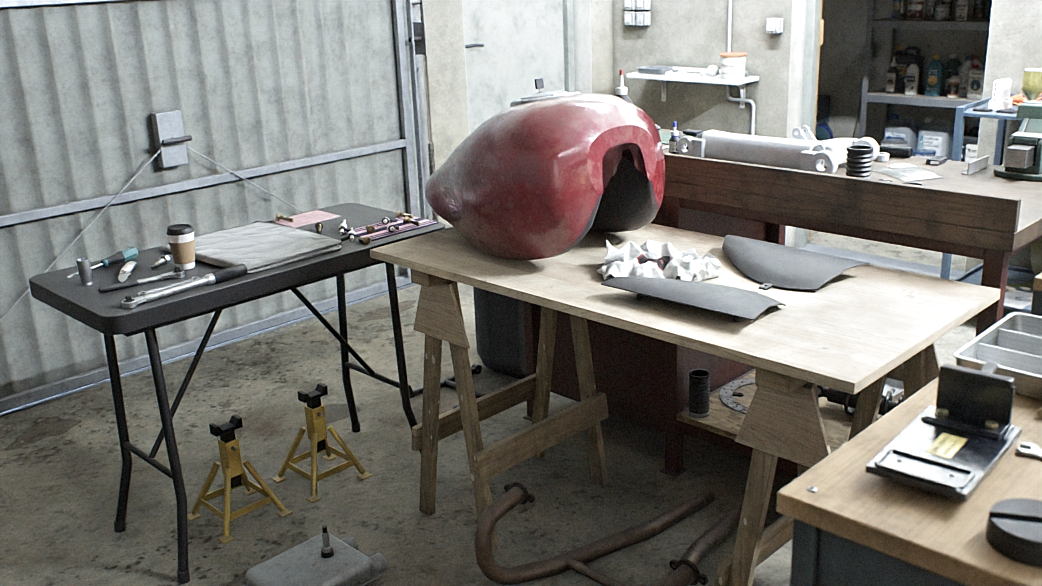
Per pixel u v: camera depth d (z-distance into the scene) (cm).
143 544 270.4
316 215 302.3
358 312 443.0
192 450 322.1
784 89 481.4
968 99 590.0
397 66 446.0
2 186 340.0
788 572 247.4
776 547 220.3
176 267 246.9
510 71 518.5
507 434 324.5
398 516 279.2
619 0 536.8
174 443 247.3
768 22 473.6
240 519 280.8
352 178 442.5
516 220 225.3
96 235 366.5
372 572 243.3
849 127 681.0
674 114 529.9
